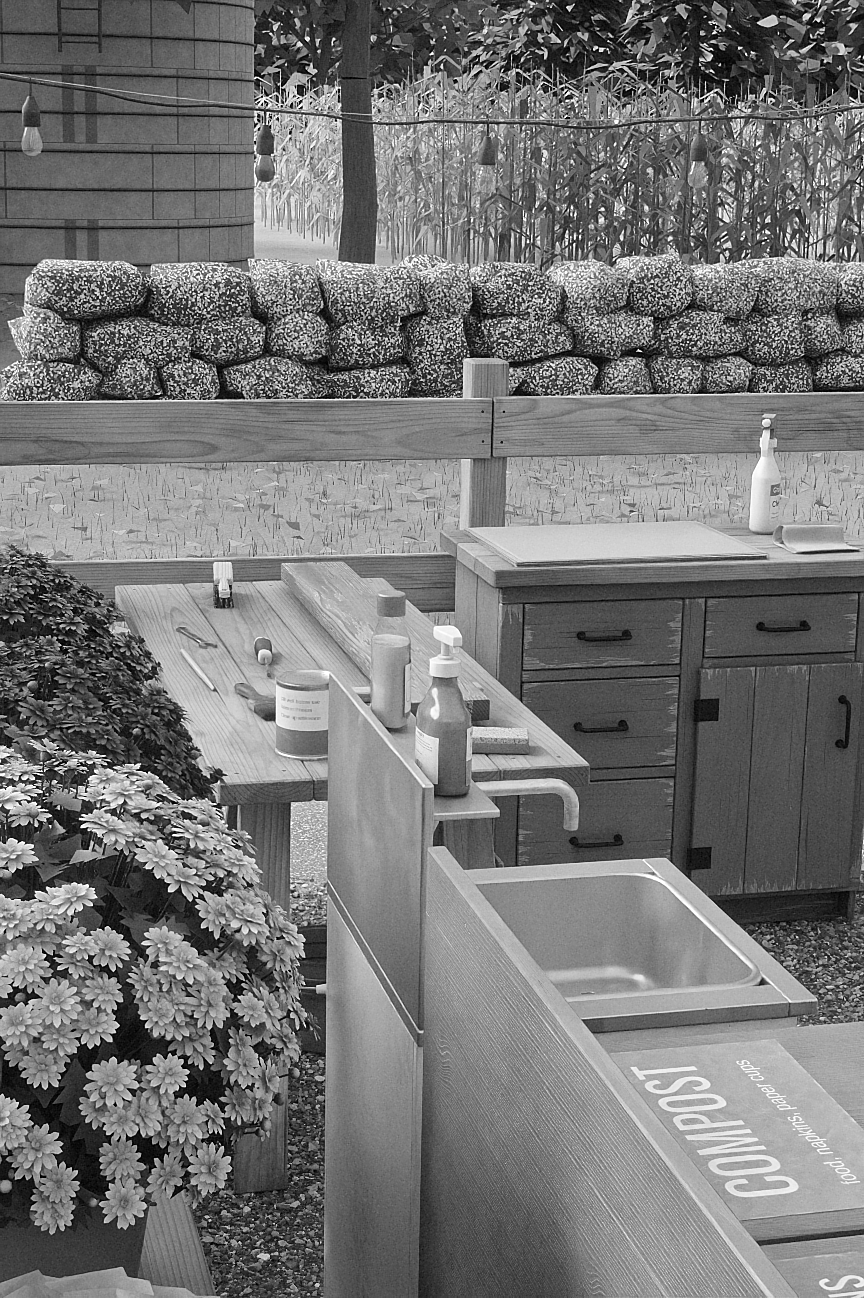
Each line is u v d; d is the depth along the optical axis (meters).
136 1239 1.691
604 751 4.698
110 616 2.505
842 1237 1.724
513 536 4.803
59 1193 1.483
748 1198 1.783
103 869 1.612
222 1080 1.602
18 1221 1.603
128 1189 1.516
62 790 1.742
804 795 4.818
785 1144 1.880
